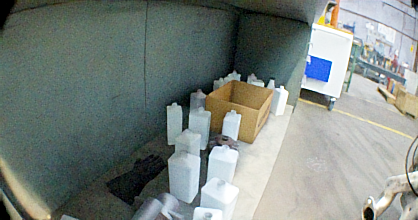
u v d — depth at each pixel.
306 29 1.371
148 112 1.044
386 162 1.265
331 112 2.108
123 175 0.768
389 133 1.769
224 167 0.694
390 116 2.295
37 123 0.480
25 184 0.440
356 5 5.827
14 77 0.363
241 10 1.632
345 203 0.920
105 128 0.793
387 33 5.530
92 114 0.710
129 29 0.755
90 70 0.646
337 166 1.234
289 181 1.101
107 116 0.789
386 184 0.499
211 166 0.709
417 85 4.058
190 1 0.965
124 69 0.807
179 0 0.885
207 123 0.954
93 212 0.583
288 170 1.190
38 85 0.457
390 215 0.767
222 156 0.693
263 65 1.643
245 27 1.584
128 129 0.934
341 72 1.935
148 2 0.789
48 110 0.515
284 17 1.807
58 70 0.517
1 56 0.298
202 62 1.423
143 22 0.811
